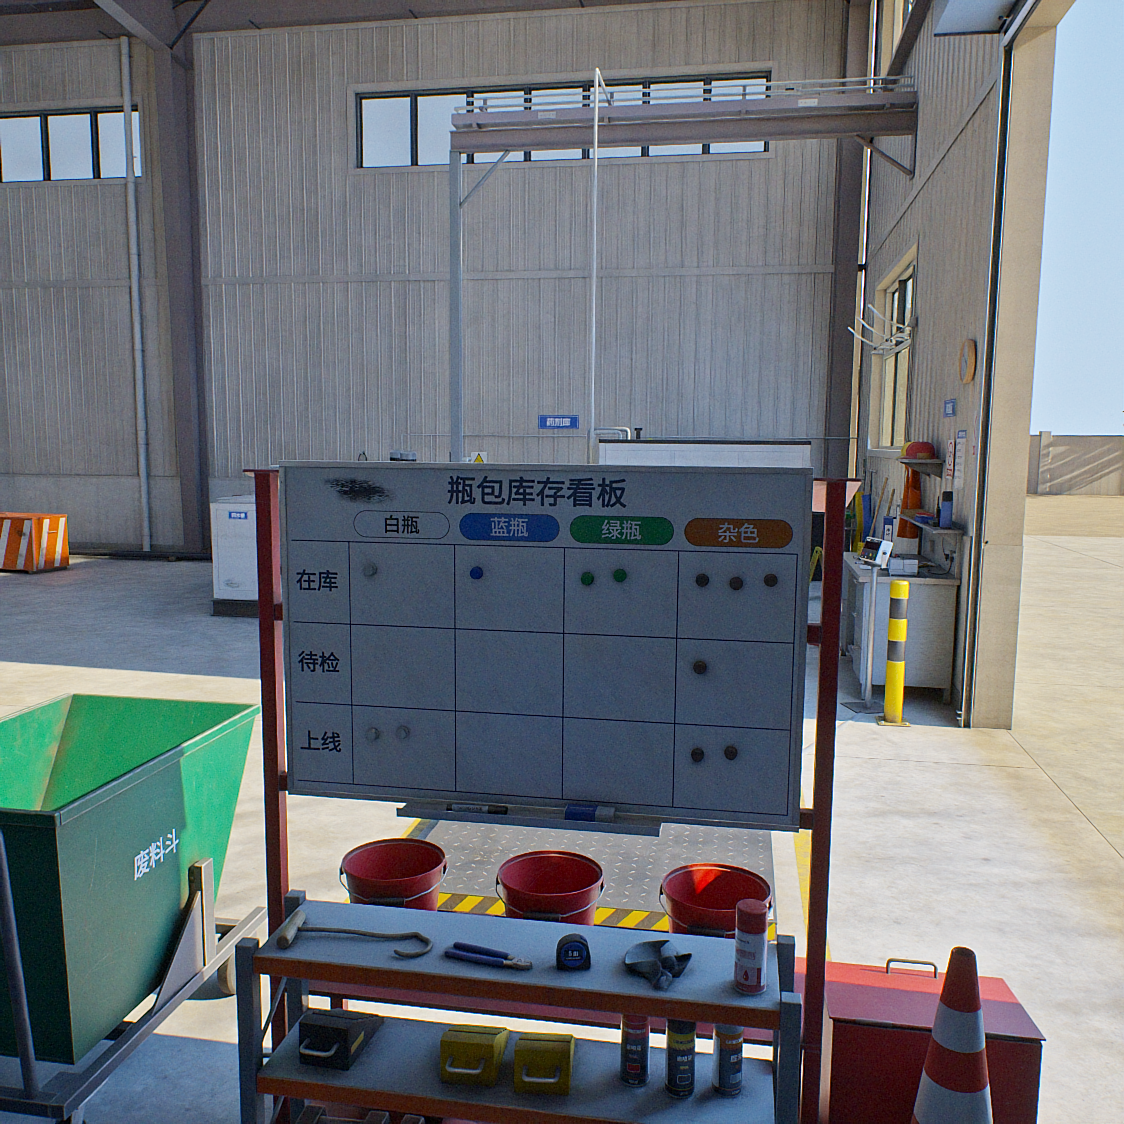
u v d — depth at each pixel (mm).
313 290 15015
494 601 2254
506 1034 2303
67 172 15680
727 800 2216
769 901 2436
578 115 10014
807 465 9135
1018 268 6130
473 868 4091
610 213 14117
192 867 3010
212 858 3045
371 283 14845
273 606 2367
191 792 3008
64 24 14916
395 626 2303
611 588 2203
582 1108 2098
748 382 14068
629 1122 2058
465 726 2303
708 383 14166
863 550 6915
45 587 12175
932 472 7786
